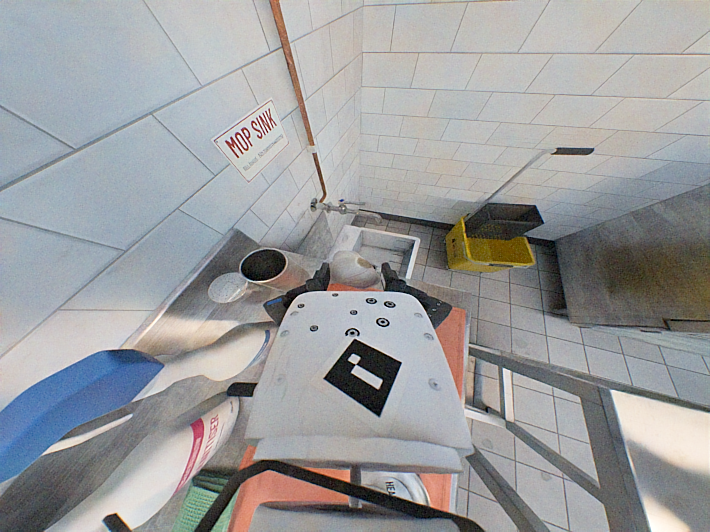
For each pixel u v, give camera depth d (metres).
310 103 0.449
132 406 0.276
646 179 0.756
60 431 0.095
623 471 0.258
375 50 0.595
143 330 0.256
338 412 0.061
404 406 0.063
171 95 0.210
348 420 0.059
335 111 0.579
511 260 1.071
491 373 0.983
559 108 0.616
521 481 0.784
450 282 1.258
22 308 0.168
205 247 0.320
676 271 0.705
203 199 0.287
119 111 0.180
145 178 0.215
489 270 1.143
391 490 0.161
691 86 0.504
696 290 0.647
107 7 0.154
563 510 0.739
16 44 0.127
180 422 0.208
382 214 1.516
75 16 0.143
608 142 0.670
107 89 0.169
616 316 0.820
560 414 0.886
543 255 1.328
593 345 1.026
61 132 0.155
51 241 0.169
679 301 0.673
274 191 0.440
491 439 0.854
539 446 0.643
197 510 0.217
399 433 0.056
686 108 0.544
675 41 0.446
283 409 0.064
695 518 0.228
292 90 0.380
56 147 0.155
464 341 0.312
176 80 0.210
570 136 0.682
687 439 0.263
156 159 0.218
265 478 0.240
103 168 0.183
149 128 0.203
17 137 0.139
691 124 0.573
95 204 0.186
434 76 0.619
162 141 0.217
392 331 0.096
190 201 0.270
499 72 0.571
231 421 0.259
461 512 0.749
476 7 0.472
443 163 0.924
